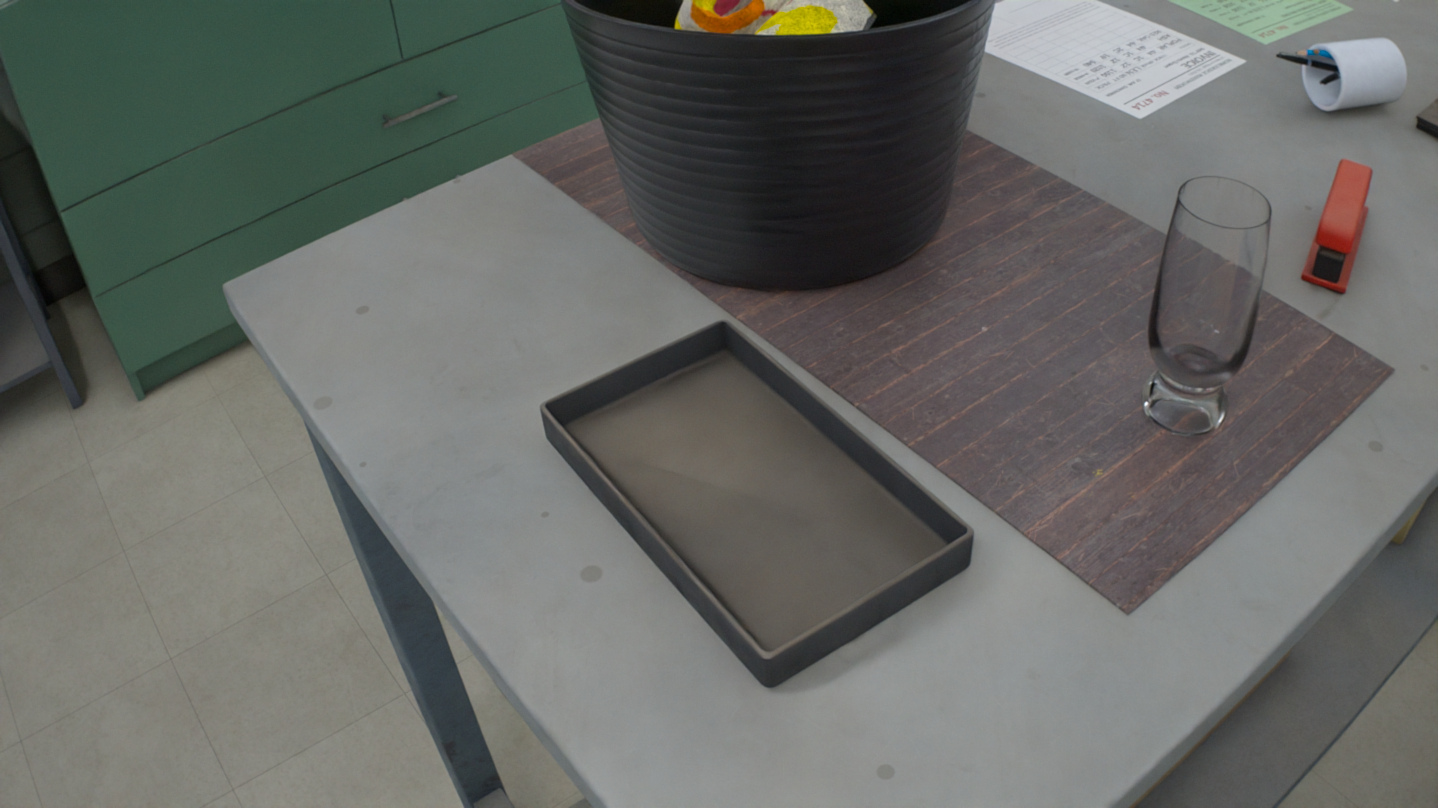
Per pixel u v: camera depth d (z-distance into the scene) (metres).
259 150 2.241
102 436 2.287
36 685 1.807
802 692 0.652
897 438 0.795
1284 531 0.704
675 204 0.885
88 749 1.707
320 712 1.752
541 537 0.754
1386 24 1.275
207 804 1.630
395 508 0.782
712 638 0.685
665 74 0.789
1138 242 0.942
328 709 1.756
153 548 2.037
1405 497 0.713
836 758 0.618
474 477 0.799
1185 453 0.760
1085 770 0.596
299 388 0.886
